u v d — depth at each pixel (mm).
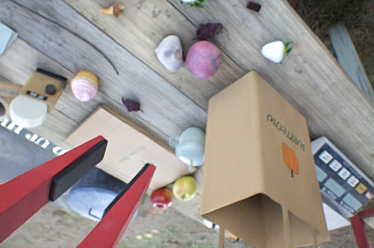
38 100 707
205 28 617
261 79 704
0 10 659
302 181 618
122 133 880
